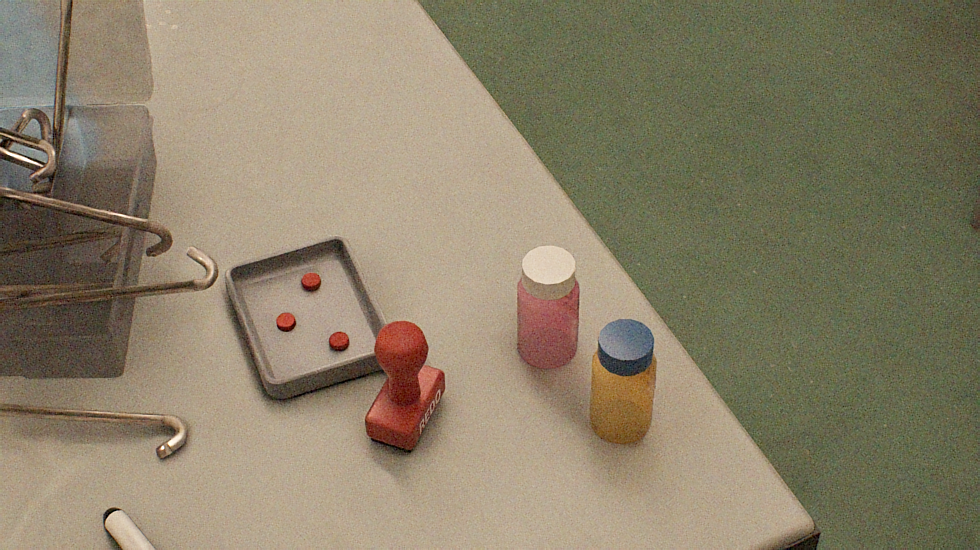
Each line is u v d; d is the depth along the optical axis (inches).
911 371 78.47
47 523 31.38
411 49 40.99
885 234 84.84
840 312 81.19
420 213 37.01
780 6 98.13
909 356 79.13
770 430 76.26
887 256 83.75
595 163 88.86
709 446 32.40
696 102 92.16
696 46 95.57
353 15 41.99
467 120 39.12
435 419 33.01
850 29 96.56
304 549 30.93
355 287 35.25
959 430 75.92
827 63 94.40
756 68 94.14
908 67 94.11
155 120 39.39
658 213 86.18
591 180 87.97
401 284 35.55
